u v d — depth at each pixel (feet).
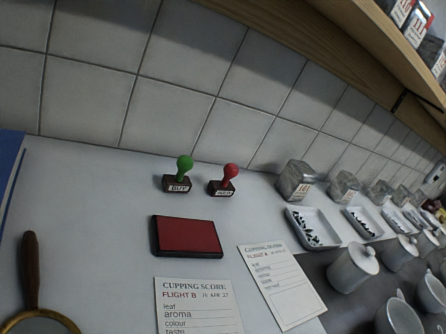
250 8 1.202
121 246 0.979
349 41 1.517
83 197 1.083
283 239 1.476
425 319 1.329
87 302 0.728
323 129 2.006
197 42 1.257
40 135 1.248
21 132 1.047
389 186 2.616
